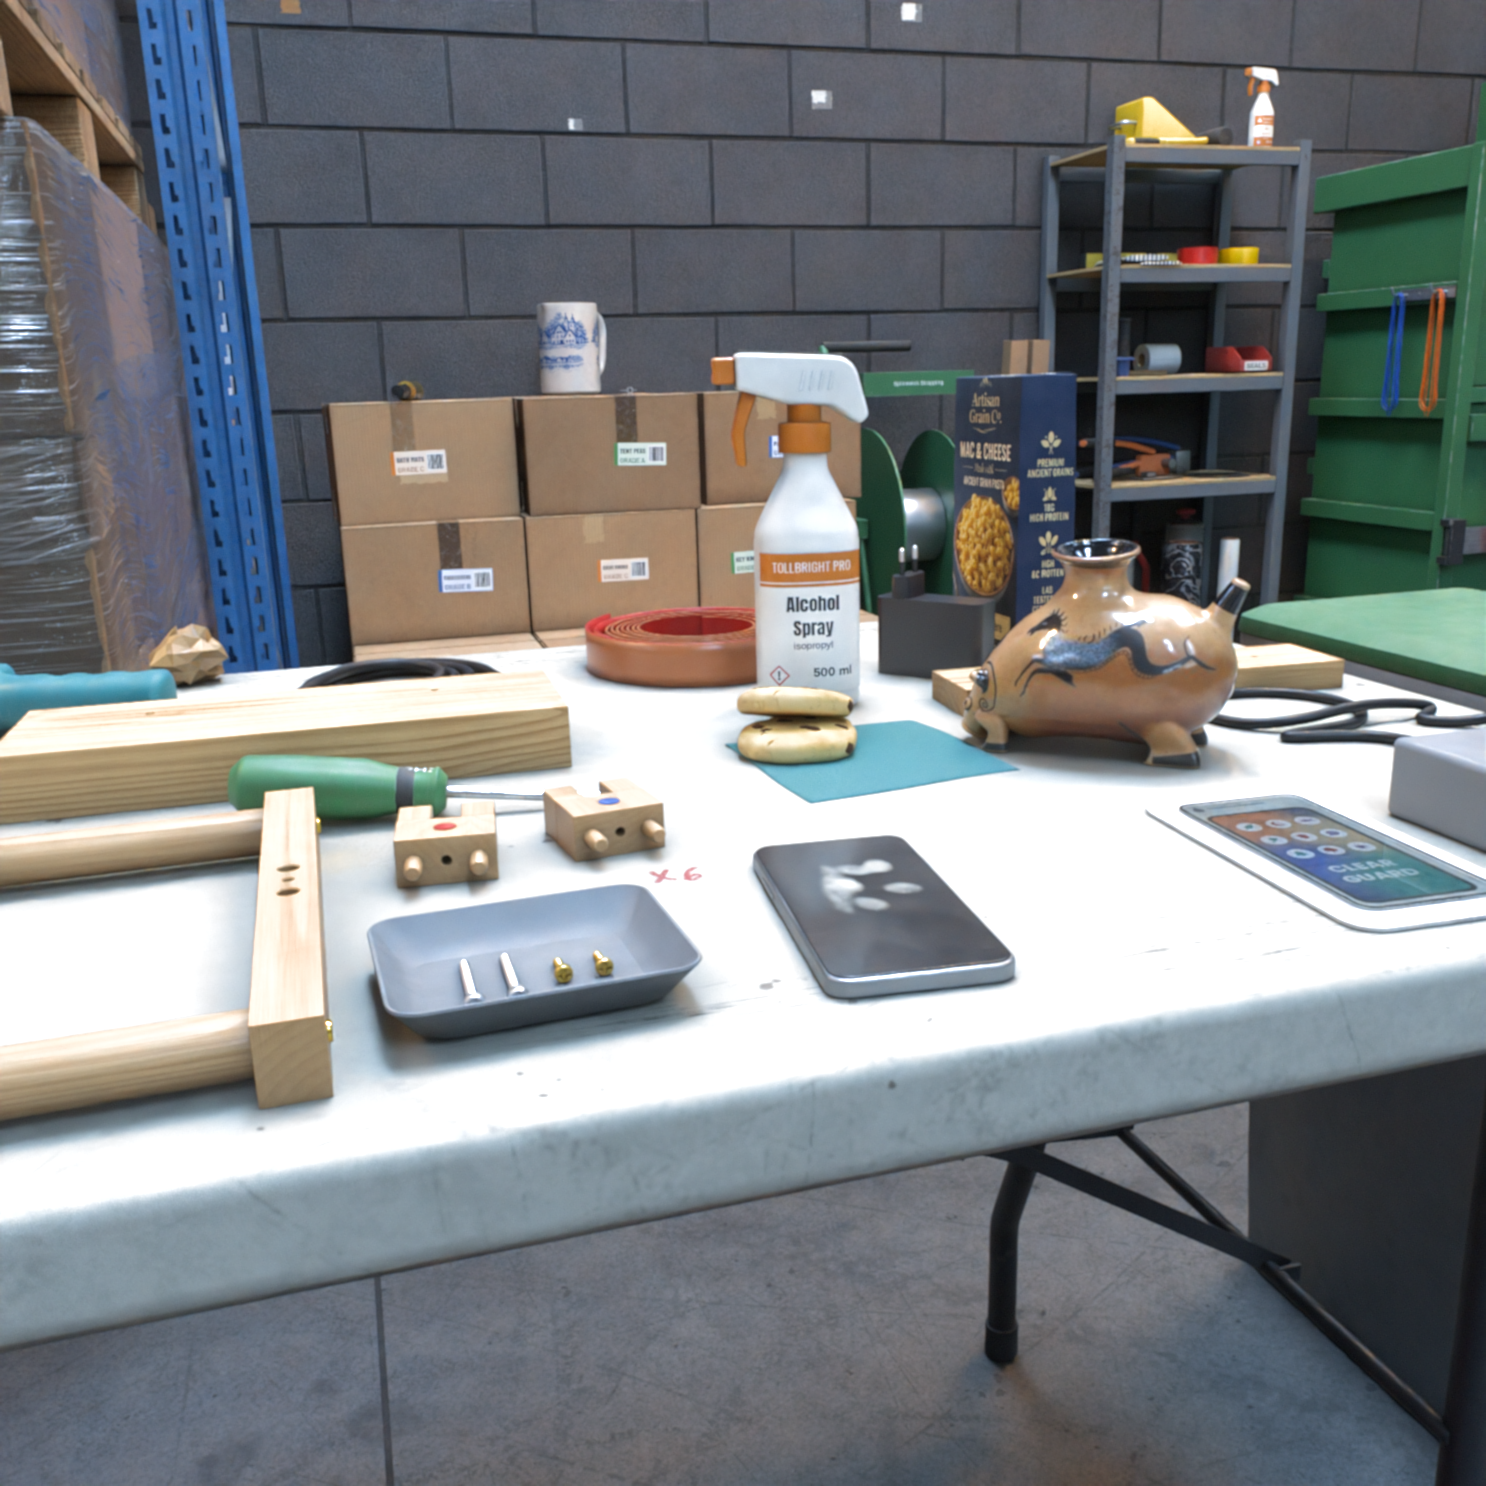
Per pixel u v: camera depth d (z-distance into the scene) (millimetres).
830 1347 1381
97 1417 1314
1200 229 4093
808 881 568
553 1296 1470
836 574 867
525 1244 417
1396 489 3876
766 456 3253
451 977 496
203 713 776
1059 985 485
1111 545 768
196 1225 381
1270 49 4014
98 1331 385
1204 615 738
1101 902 559
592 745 824
